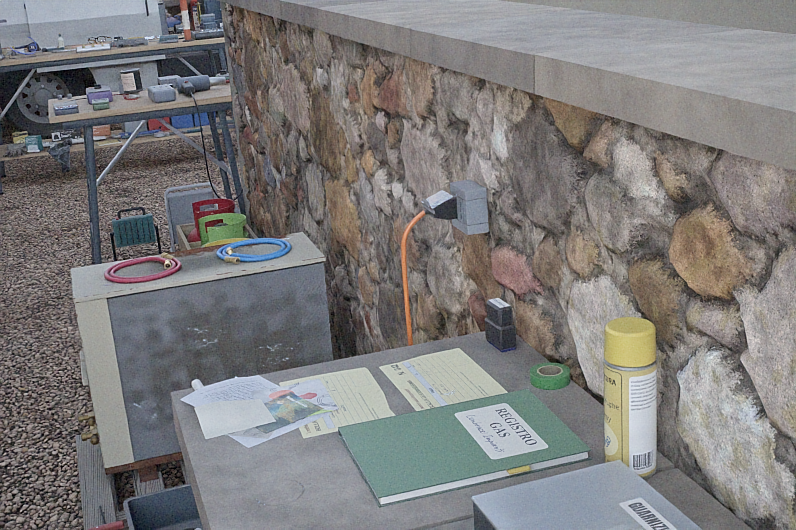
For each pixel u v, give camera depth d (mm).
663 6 4747
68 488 3062
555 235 1660
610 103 1361
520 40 1726
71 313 4535
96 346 2714
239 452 1492
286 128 3616
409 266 2456
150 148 7981
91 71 8625
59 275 5060
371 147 2608
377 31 2300
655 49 1498
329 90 2970
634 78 1295
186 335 2786
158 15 8564
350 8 2656
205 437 1543
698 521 1241
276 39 3510
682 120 1207
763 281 1162
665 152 1301
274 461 1459
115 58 6822
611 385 1311
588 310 1577
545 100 1601
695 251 1261
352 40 2600
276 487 1390
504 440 1436
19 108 8569
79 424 3487
